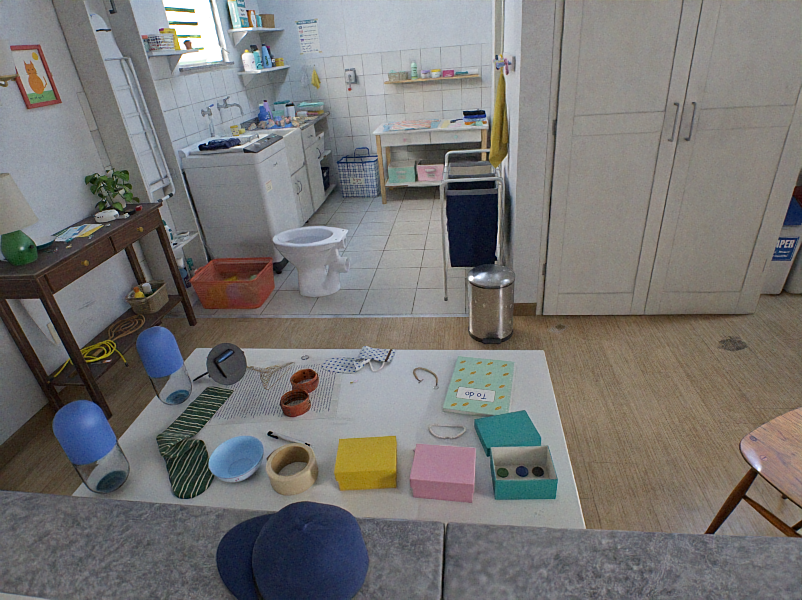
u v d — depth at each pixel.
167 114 3.196
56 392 2.234
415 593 0.658
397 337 2.667
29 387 2.164
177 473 0.955
